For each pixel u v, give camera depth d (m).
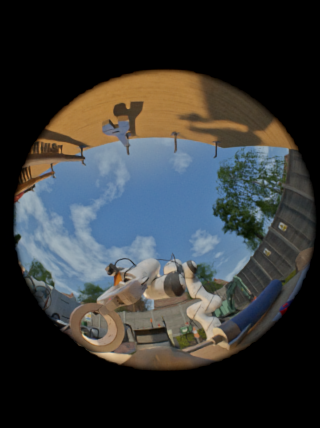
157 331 0.806
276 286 0.116
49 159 0.081
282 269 1.339
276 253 1.728
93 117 0.085
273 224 1.926
